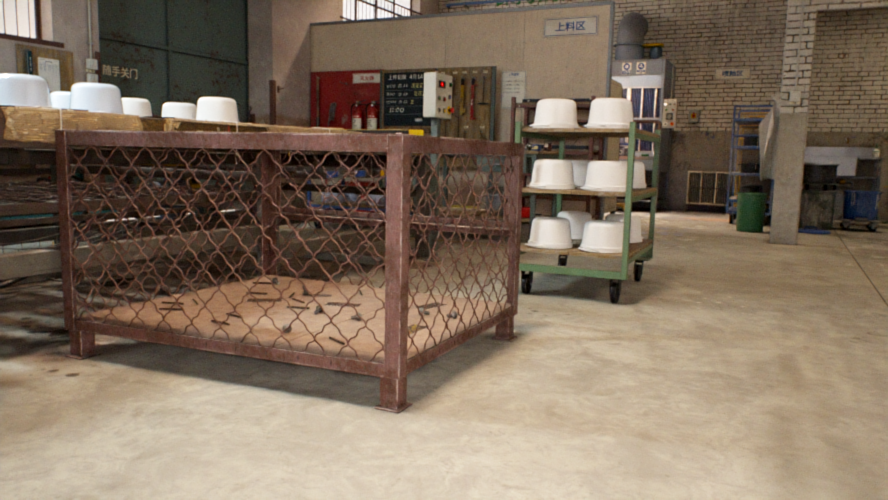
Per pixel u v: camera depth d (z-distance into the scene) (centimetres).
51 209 258.1
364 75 876.7
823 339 300.6
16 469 162.3
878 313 356.2
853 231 794.0
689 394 225.6
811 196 811.5
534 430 192.8
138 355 253.9
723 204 1021.9
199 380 228.0
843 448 185.5
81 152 424.7
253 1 849.0
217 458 170.6
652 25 1071.8
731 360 265.5
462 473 165.7
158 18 744.2
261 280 329.3
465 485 159.7
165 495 151.8
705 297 387.5
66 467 163.9
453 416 201.8
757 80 1016.6
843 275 476.1
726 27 1027.1
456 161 815.4
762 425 200.5
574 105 372.9
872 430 198.6
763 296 394.4
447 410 206.4
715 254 568.6
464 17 811.9
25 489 153.0
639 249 386.1
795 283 439.7
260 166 347.9
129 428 187.6
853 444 188.4
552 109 369.1
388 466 168.5
